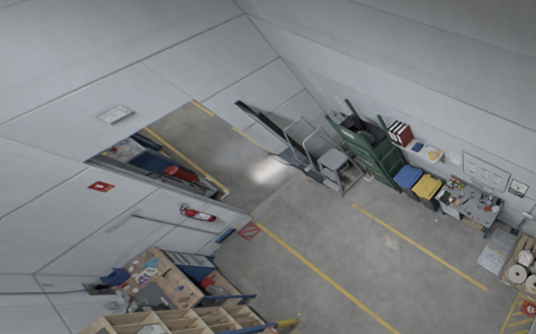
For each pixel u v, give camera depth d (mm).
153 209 3251
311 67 3372
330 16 2195
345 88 3339
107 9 2252
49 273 2736
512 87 1739
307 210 4671
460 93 2106
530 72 1557
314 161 4374
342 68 2901
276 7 2565
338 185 4533
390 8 1743
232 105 3442
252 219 4597
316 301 3841
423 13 1626
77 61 2250
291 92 4059
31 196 2391
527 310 3605
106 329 2194
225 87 3276
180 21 2662
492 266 4086
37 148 2294
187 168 5213
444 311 3754
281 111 4070
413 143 3416
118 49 2409
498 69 1674
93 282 2986
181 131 5780
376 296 3872
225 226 4205
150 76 2669
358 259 4178
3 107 2060
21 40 1990
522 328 3628
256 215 4625
